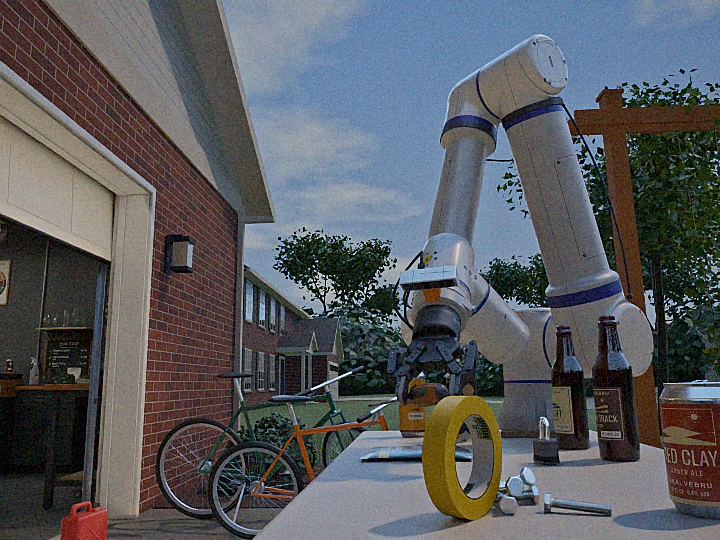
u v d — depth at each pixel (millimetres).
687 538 447
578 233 1185
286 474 3715
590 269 1184
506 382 1360
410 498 628
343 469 851
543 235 1223
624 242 4598
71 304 6395
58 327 6156
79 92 3258
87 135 3283
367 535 477
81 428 5992
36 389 5926
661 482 692
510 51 1209
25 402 5917
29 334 6355
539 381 1297
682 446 525
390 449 970
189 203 5031
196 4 4902
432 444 508
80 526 2878
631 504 574
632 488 658
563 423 1044
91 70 3398
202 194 5392
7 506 4195
